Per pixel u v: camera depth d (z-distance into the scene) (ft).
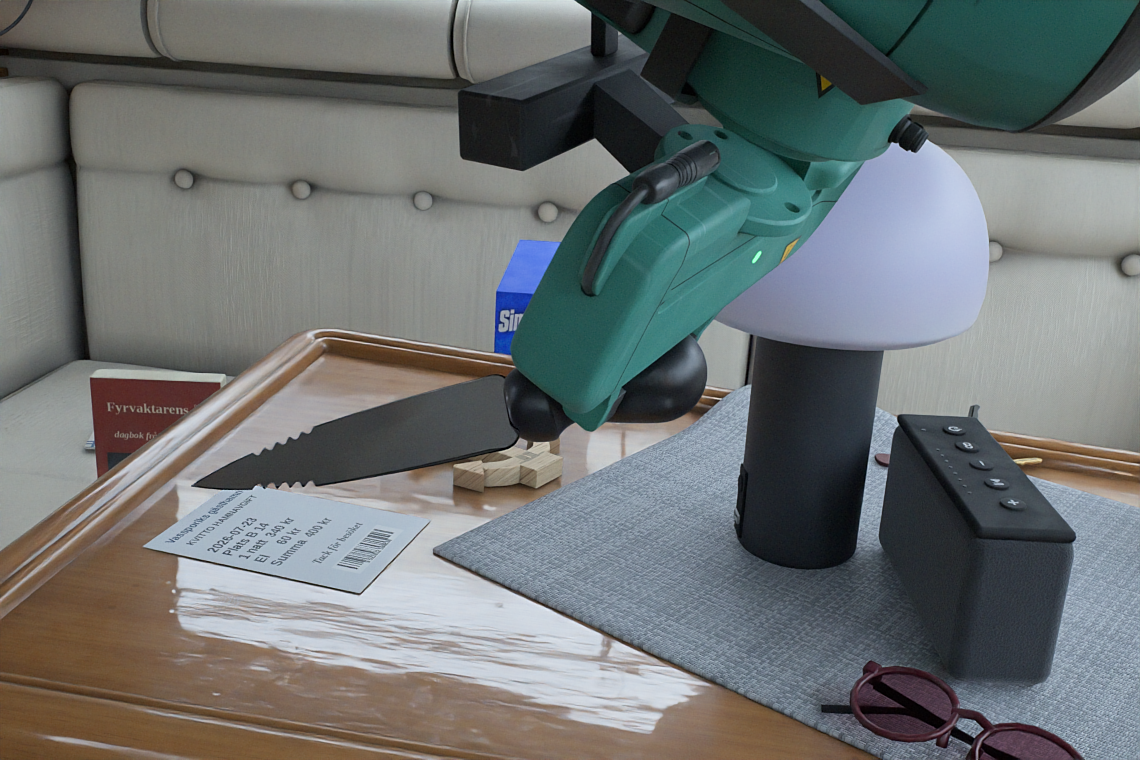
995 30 0.955
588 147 5.377
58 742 1.897
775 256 1.755
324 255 5.762
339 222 5.716
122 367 5.951
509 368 3.565
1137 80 4.812
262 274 5.833
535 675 2.155
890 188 2.197
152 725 1.894
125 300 6.032
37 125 5.691
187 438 2.979
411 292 5.718
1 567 2.323
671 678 2.168
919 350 5.351
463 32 5.251
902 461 2.498
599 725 2.028
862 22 0.973
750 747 1.992
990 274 5.267
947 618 2.185
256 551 2.522
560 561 2.538
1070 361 5.229
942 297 2.230
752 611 2.388
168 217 5.877
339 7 5.347
